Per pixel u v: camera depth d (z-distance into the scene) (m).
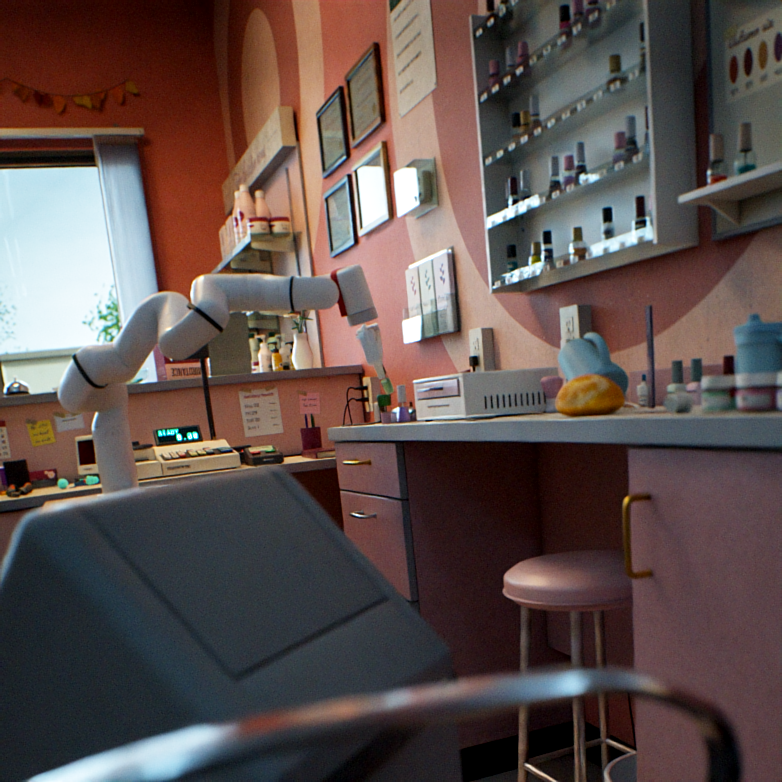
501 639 2.131
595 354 1.362
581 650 1.522
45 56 3.907
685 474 1.052
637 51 1.509
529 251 1.986
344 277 2.026
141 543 0.676
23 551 0.632
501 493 2.032
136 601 0.634
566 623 2.084
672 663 1.158
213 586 0.705
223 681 0.645
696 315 1.562
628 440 1.121
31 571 0.635
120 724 0.652
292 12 3.095
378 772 0.768
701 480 1.028
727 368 1.441
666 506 1.099
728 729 0.512
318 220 3.297
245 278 1.979
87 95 4.029
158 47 4.099
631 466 1.147
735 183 1.268
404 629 0.868
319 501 3.268
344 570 0.860
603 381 1.271
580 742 1.559
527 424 1.344
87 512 0.657
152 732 0.643
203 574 0.706
